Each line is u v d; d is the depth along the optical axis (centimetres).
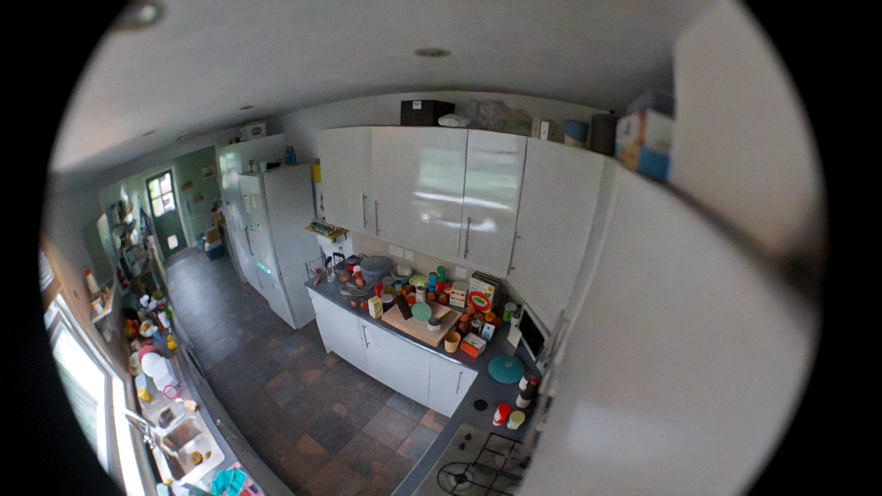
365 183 169.1
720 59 7.3
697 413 5.4
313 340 261.7
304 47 43.4
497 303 192.7
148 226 296.8
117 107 18.2
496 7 27.5
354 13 30.0
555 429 31.5
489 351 153.3
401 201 156.3
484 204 134.3
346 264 237.1
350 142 162.3
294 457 136.6
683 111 19.2
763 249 6.1
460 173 133.9
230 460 62.7
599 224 62.1
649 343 15.0
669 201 16.9
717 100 10.3
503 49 50.8
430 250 163.9
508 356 146.5
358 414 189.2
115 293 93.9
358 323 187.7
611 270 37.0
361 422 182.2
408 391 194.7
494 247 140.9
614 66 39.4
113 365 49.3
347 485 125.8
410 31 42.3
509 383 130.0
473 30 40.1
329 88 116.7
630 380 15.7
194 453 60.9
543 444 33.0
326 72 76.5
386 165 150.5
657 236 19.2
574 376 37.2
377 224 166.9
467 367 143.8
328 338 230.2
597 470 11.8
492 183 127.7
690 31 10.5
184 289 293.7
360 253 228.3
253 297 311.8
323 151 178.5
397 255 223.3
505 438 96.0
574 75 59.9
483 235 141.5
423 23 37.5
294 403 185.7
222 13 14.8
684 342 9.7
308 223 252.0
